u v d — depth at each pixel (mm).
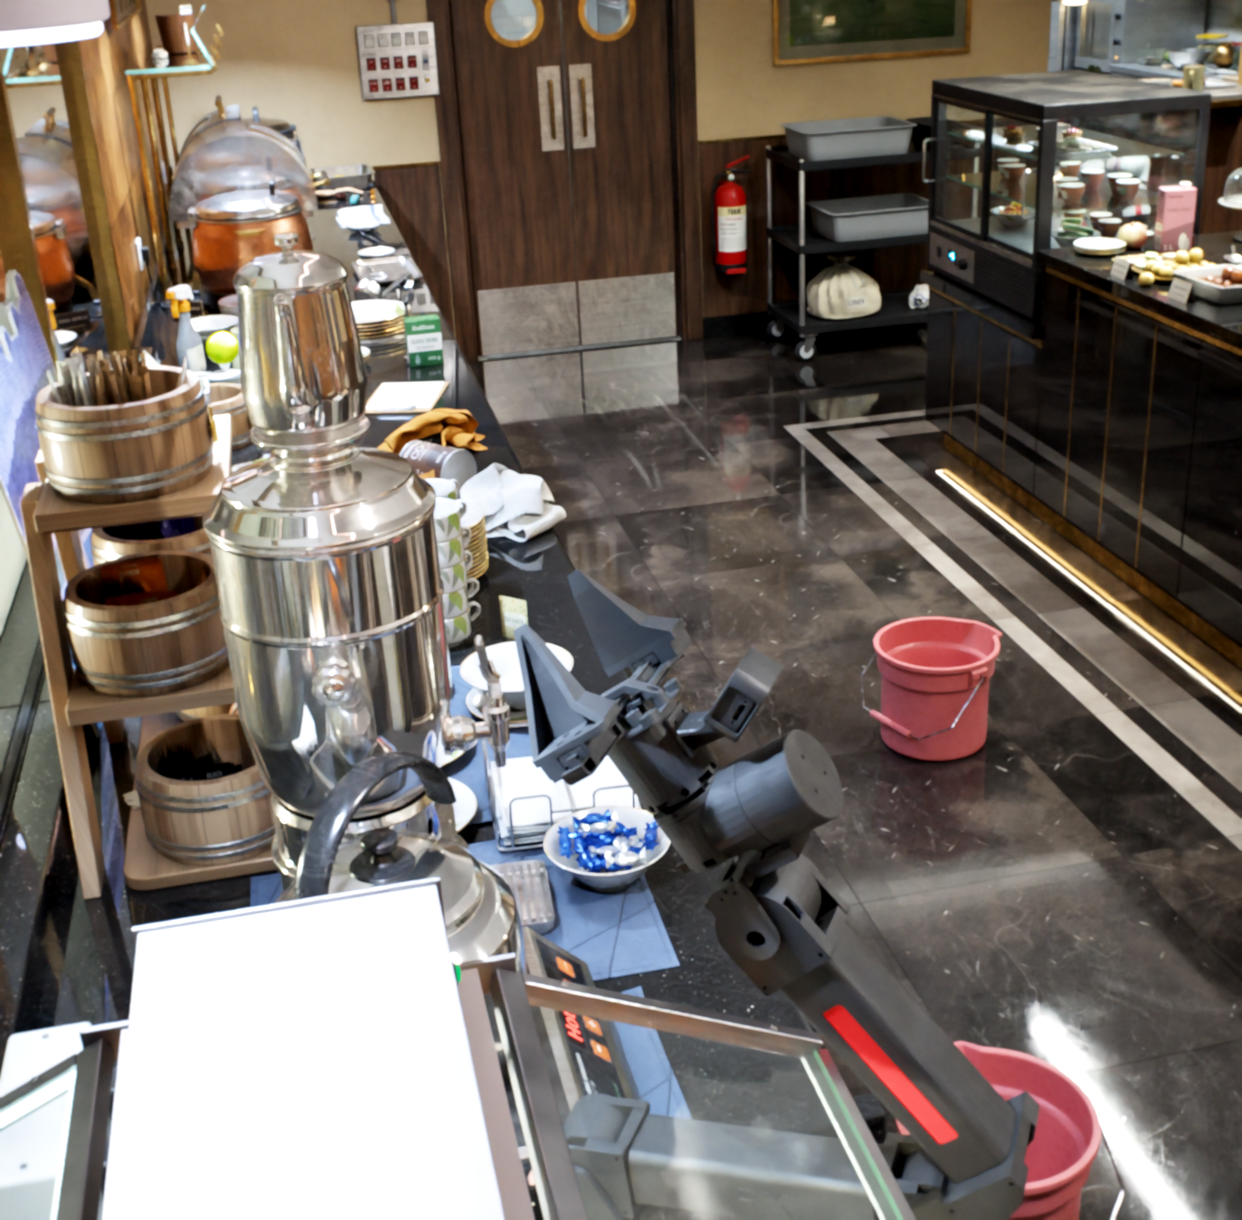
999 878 3339
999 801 3621
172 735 1941
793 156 7037
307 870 1260
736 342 7481
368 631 1509
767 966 1041
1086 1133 2348
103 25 4526
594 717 959
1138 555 4507
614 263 7381
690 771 1018
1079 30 10187
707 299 7496
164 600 1765
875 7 7158
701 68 7094
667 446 6092
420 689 1572
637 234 7354
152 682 1780
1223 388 3981
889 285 7684
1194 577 4230
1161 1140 2621
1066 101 4741
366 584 1492
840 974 1032
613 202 7271
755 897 1023
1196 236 4902
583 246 7316
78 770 1817
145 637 1756
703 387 6811
